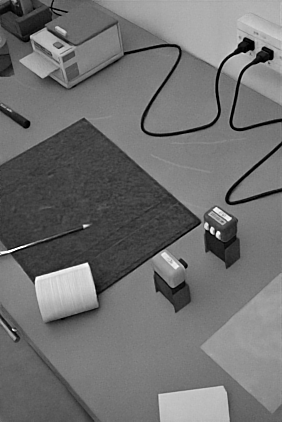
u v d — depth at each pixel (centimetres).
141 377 94.3
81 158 128.4
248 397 90.5
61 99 143.3
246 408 89.5
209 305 101.8
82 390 93.9
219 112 130.1
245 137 128.4
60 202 120.4
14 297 106.7
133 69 148.5
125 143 130.8
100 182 123.0
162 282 100.0
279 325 98.0
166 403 89.8
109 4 169.7
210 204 116.8
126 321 101.3
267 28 124.6
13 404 187.0
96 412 91.3
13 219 118.6
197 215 115.3
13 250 112.6
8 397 188.7
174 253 109.8
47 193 122.4
